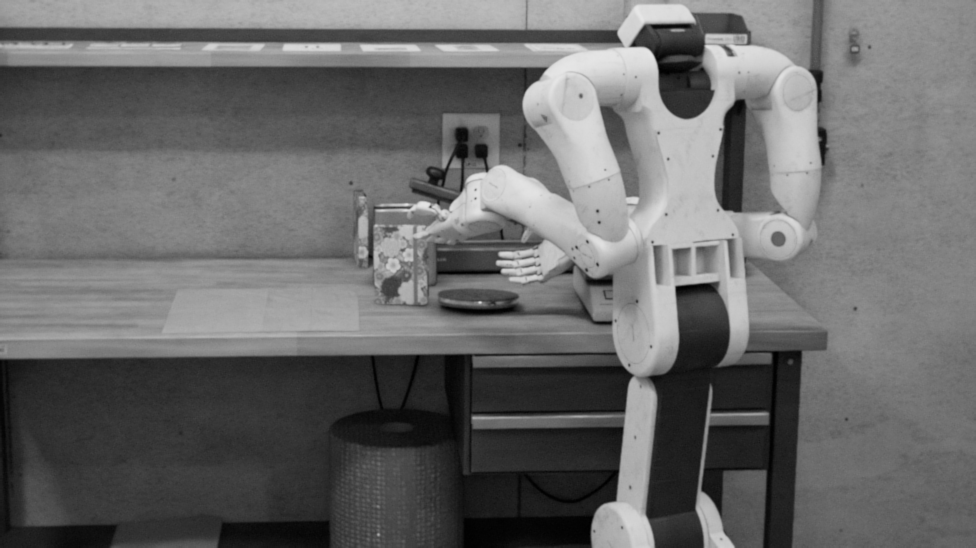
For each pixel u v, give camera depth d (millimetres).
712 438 3482
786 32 4071
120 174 4015
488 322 3450
